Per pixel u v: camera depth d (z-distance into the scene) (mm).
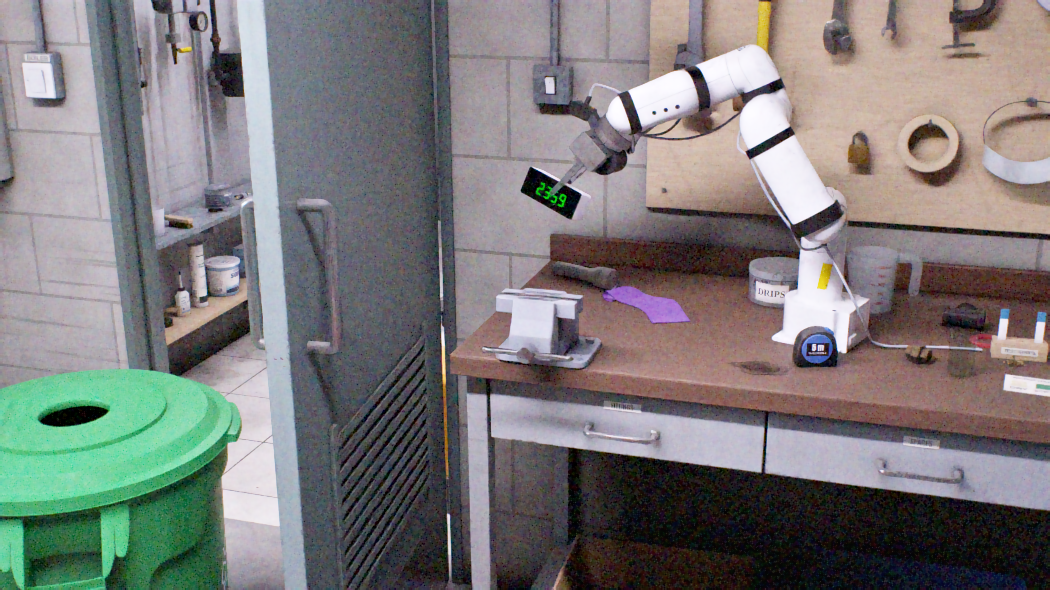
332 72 2040
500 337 2189
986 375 1992
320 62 1984
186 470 2125
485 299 2773
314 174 1986
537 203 2660
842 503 2647
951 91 2298
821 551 2501
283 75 1838
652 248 2585
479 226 2722
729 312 2315
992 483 1896
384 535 2457
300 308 1959
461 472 2938
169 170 4252
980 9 2205
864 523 2645
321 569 2126
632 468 2786
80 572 2076
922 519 2599
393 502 2512
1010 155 2300
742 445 2012
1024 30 2226
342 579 2213
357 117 2175
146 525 2097
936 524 2593
